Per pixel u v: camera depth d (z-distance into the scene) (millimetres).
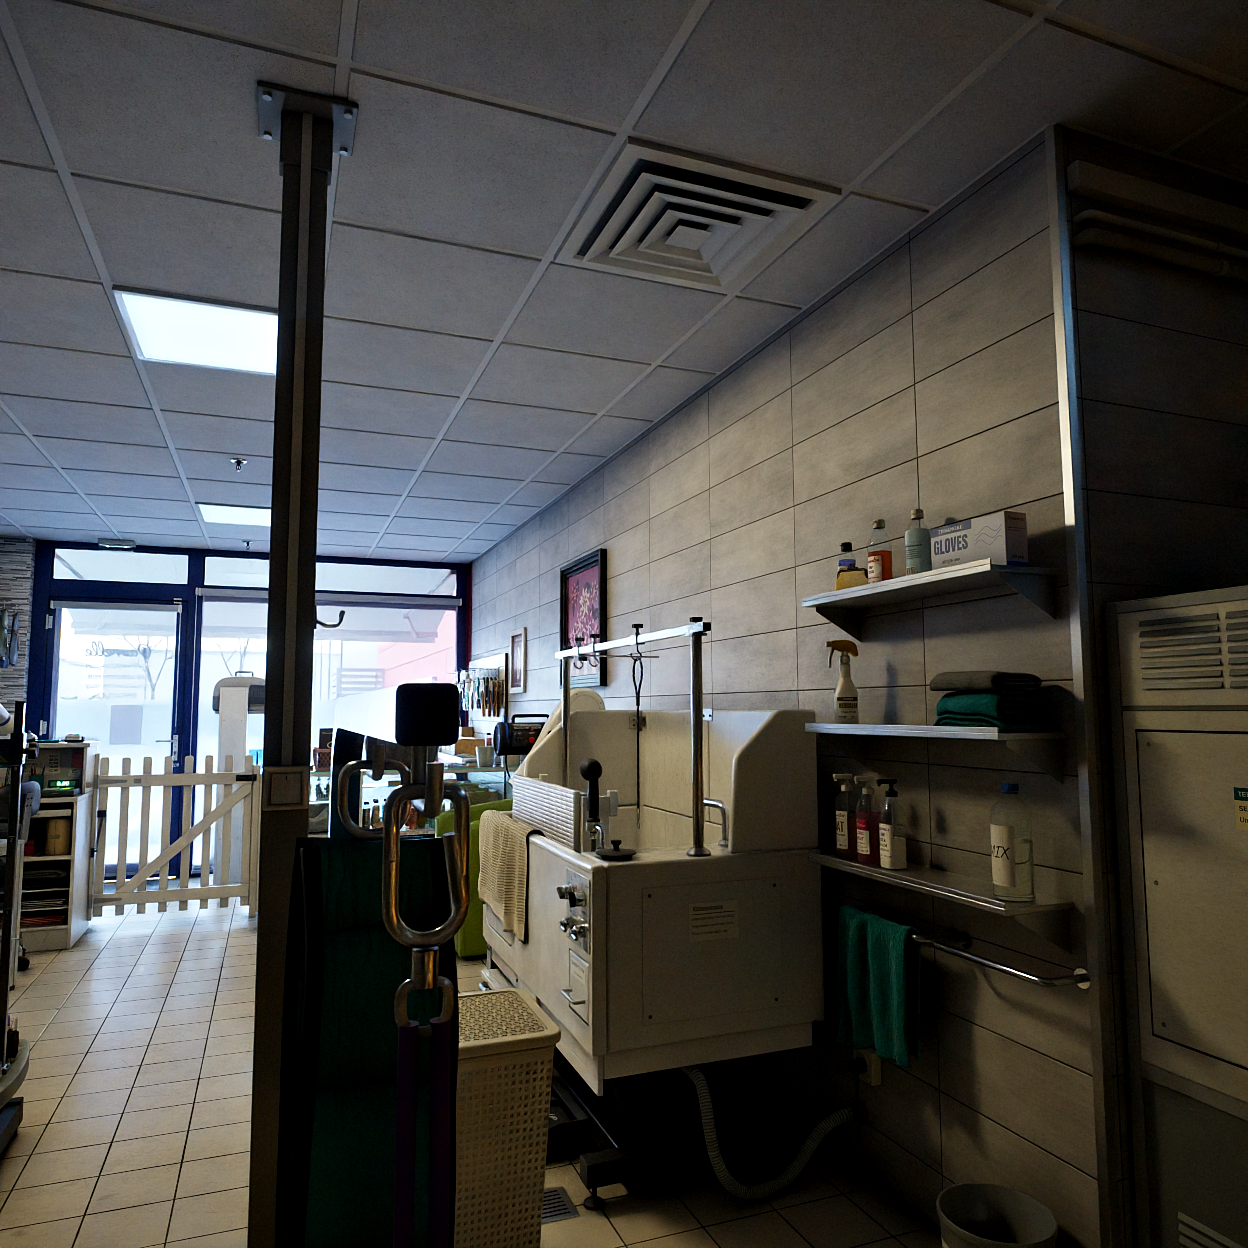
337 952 442
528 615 5921
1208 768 1641
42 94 1839
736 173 2108
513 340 3084
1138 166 2041
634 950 2323
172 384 3486
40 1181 2396
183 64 1757
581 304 2812
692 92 1844
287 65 1761
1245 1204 1556
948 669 2207
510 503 5524
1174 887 1695
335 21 1649
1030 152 2010
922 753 2286
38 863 5138
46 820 5105
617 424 3999
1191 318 2061
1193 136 1999
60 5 1606
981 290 2140
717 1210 2253
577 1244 2112
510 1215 1815
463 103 1875
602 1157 2293
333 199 2239
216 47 1712
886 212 2294
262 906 1728
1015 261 2042
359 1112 444
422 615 8884
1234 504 2057
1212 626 1645
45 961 4511
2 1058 2453
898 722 2378
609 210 2278
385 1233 438
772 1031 2470
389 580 8101
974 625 2129
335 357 3227
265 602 7179
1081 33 1688
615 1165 2280
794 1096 2786
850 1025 2347
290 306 1847
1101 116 1921
